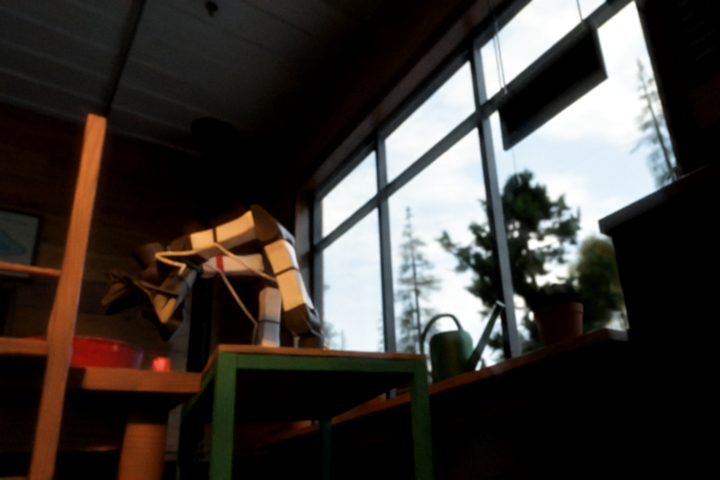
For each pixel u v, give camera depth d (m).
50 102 3.601
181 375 1.045
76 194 0.946
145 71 3.436
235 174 4.531
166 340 1.318
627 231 1.133
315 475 2.976
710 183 0.996
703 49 1.566
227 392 1.014
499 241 2.303
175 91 3.623
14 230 3.366
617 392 1.609
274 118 3.976
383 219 3.077
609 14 2.053
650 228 1.093
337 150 3.412
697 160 1.525
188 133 4.034
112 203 3.816
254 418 1.688
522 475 1.871
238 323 4.153
